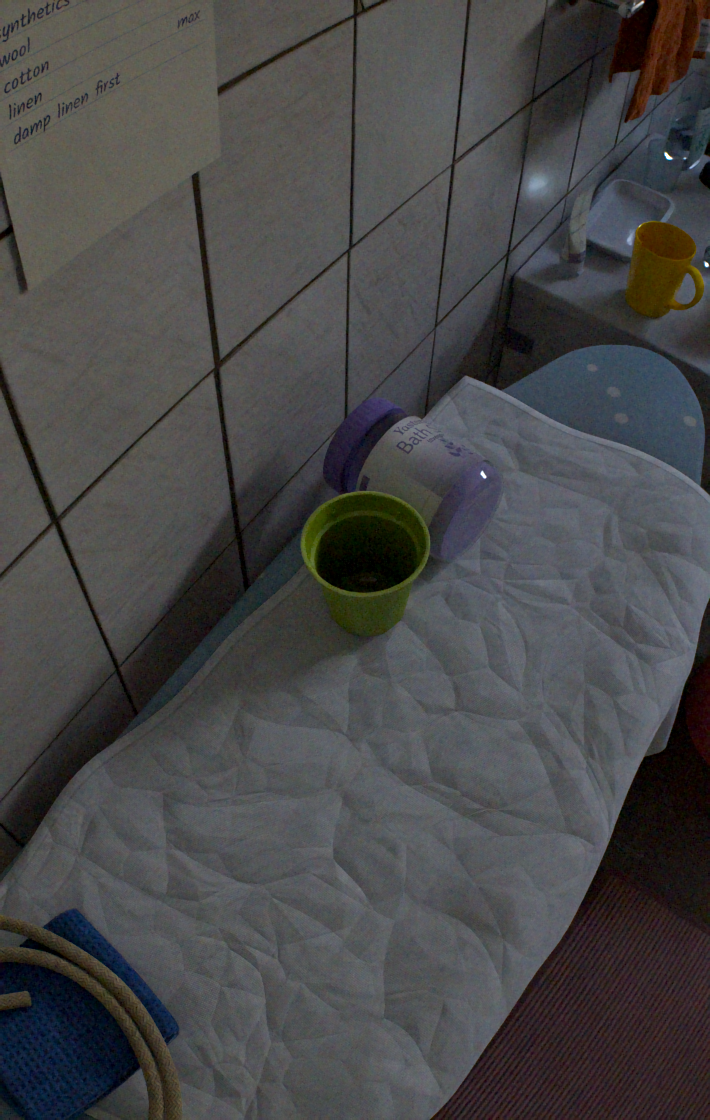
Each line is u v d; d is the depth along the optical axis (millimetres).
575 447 860
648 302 1016
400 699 727
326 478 785
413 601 773
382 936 629
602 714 718
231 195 544
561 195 1074
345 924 634
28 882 640
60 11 348
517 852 655
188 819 672
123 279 503
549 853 654
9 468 505
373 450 746
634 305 1034
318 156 597
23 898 633
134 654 758
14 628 588
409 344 915
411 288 847
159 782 686
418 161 721
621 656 740
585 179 1122
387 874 654
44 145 392
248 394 698
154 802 678
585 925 1455
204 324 597
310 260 667
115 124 424
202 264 561
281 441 788
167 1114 542
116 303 510
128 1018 562
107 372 537
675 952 1424
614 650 745
